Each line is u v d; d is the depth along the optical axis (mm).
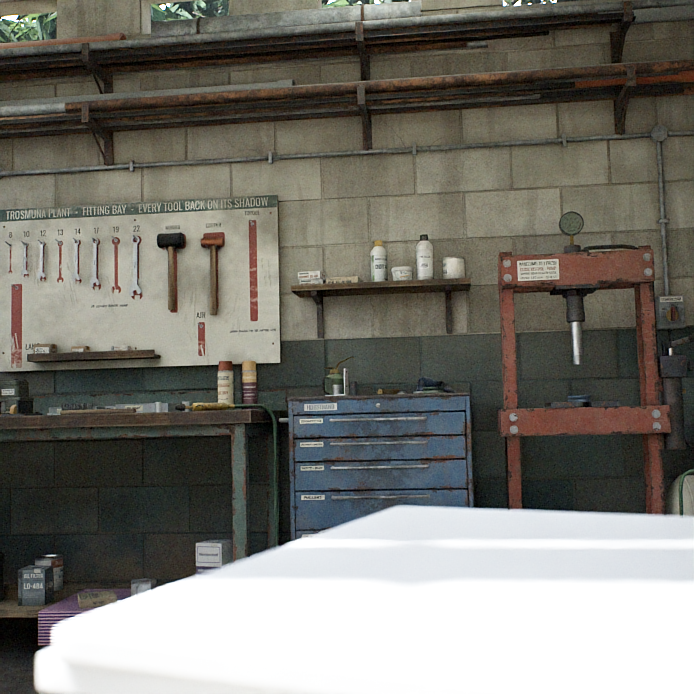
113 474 3703
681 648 299
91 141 3837
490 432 3537
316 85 3495
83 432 3056
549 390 3523
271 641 316
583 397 3172
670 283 3497
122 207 3753
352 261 3658
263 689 308
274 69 3762
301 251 3685
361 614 354
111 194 3805
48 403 3748
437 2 3700
